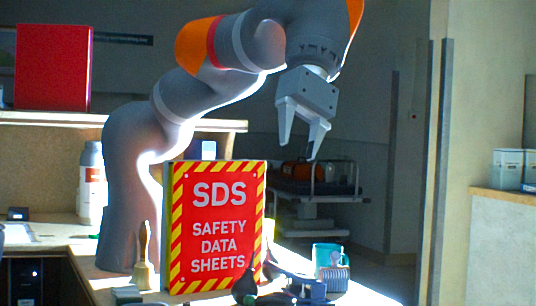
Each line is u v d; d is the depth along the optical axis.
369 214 6.055
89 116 2.443
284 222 6.232
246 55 1.369
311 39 1.156
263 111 7.790
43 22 6.874
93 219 2.504
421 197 3.508
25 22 6.811
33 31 2.494
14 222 2.484
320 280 1.694
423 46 5.811
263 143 7.813
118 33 7.147
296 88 1.115
